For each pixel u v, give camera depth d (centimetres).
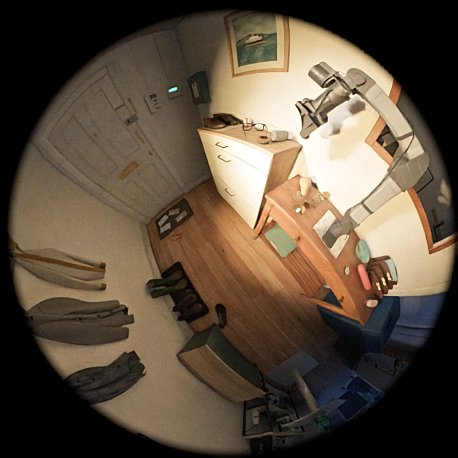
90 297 21.6
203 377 34.1
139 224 133.8
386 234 15.7
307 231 37.2
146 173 92.9
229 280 108.0
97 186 51.2
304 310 83.7
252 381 34.9
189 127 80.1
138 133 50.9
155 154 82.8
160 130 63.9
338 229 29.4
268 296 96.8
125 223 100.7
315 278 78.1
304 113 12.6
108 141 33.2
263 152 34.3
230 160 59.0
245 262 113.4
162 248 130.2
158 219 148.8
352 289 24.3
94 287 26.9
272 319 86.2
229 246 122.0
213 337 66.6
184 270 115.7
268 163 37.4
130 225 110.0
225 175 82.6
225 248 121.6
